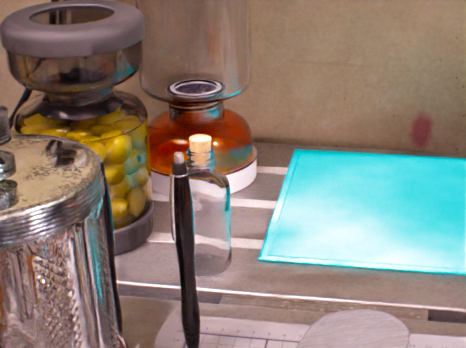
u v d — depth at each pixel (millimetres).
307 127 912
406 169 811
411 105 882
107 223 510
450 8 836
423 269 649
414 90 875
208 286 639
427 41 853
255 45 886
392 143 902
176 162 491
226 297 628
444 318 609
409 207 741
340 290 630
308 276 648
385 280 641
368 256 668
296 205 749
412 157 836
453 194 762
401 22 850
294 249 681
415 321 592
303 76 890
